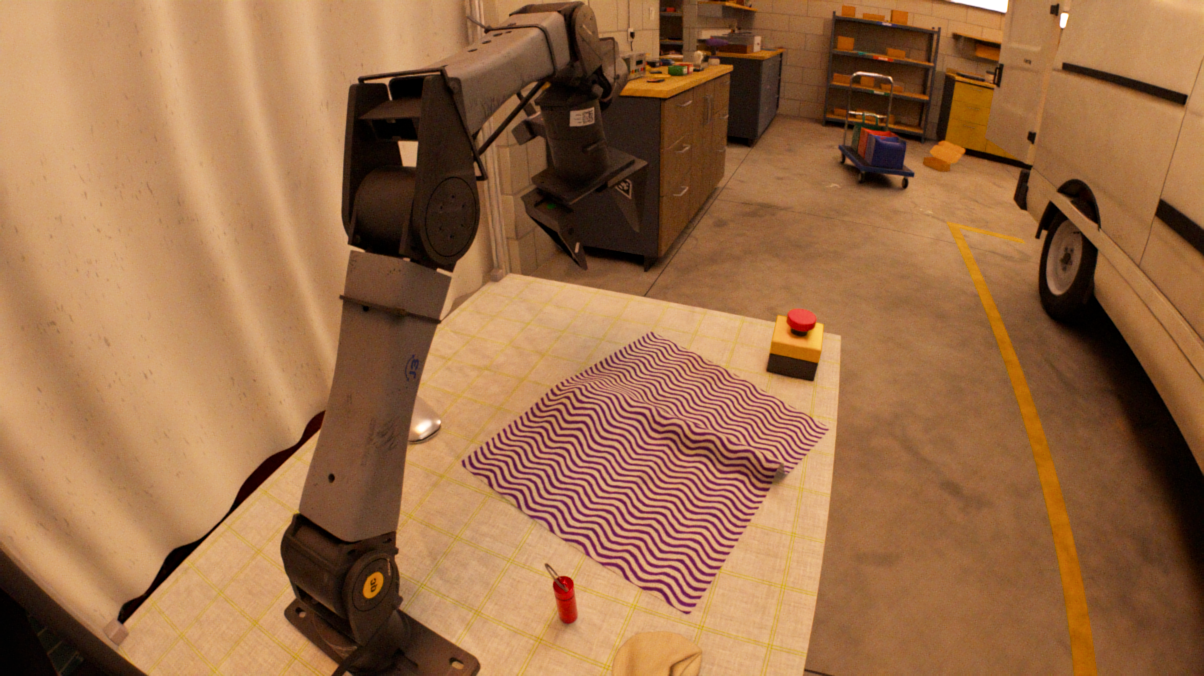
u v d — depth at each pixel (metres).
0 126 0.218
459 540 0.487
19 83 0.224
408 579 0.446
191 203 0.411
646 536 0.487
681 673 0.341
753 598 0.424
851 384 1.821
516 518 0.510
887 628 1.038
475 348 0.765
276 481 0.541
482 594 0.436
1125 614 0.882
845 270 2.589
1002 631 0.960
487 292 0.906
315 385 0.627
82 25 0.264
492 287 0.921
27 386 0.285
